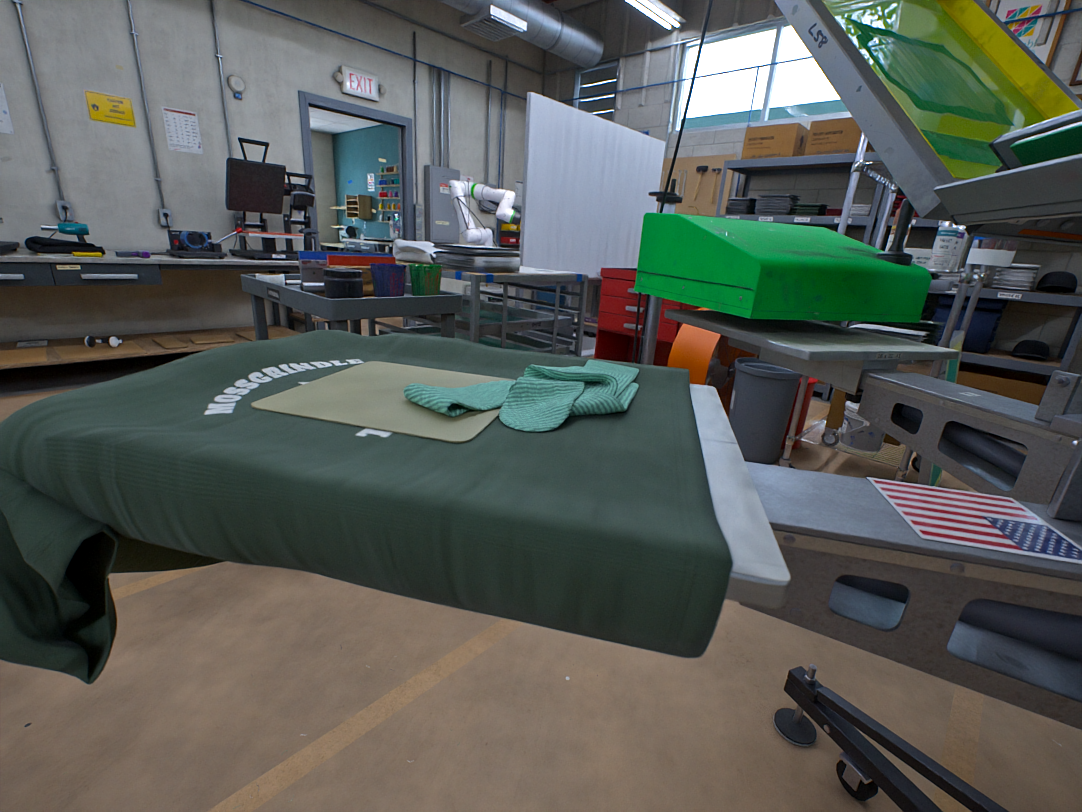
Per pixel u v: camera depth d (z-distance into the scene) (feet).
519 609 1.016
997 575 1.225
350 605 4.842
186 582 4.998
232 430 1.306
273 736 3.557
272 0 12.562
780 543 1.326
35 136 10.336
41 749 3.368
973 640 1.530
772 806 3.324
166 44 11.383
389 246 25.153
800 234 4.140
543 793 3.308
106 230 11.498
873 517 1.373
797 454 9.329
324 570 1.122
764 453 8.646
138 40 11.041
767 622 4.993
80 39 10.422
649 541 0.864
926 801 3.019
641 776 3.457
